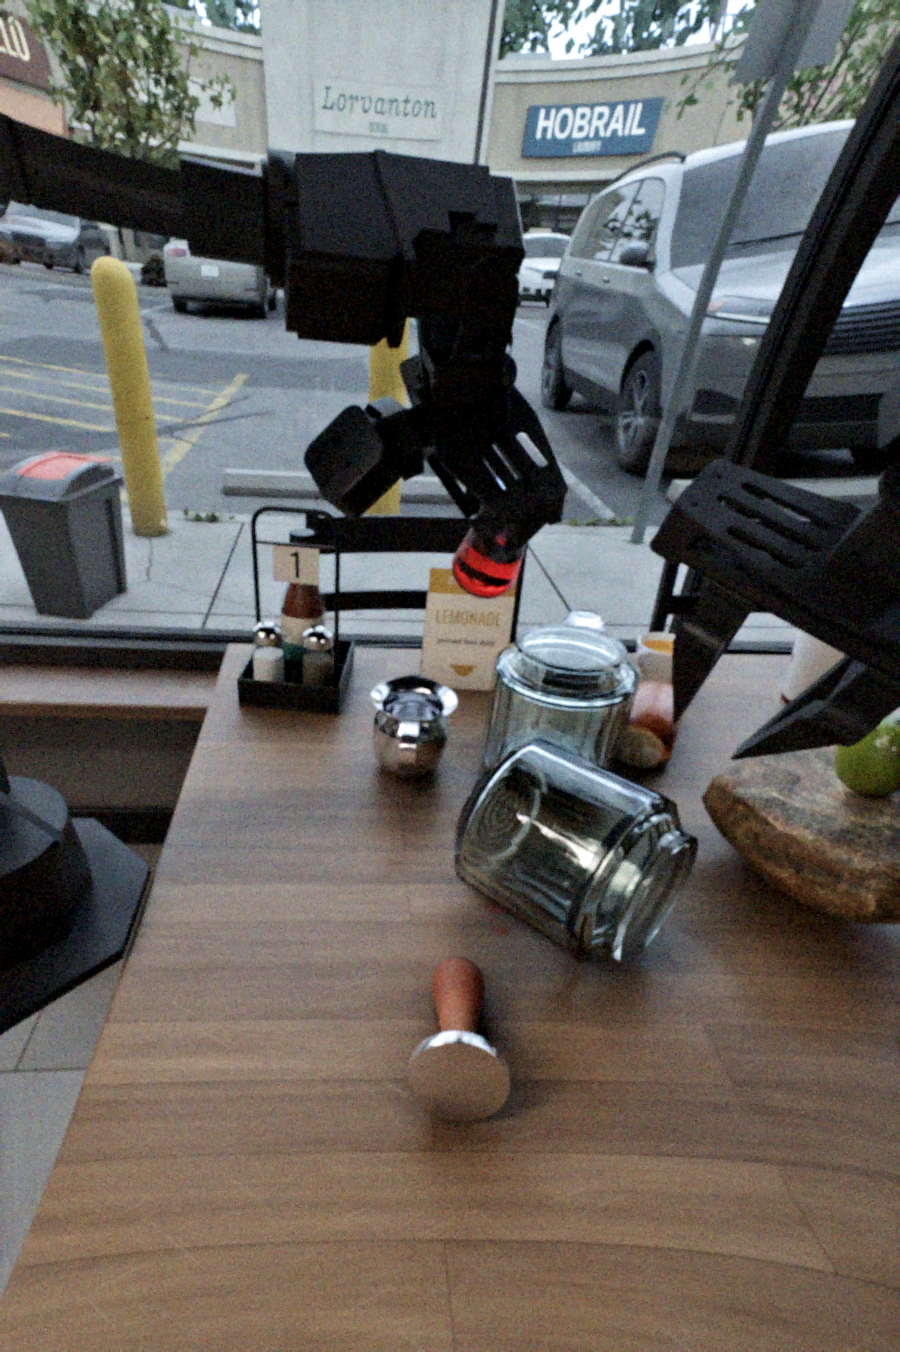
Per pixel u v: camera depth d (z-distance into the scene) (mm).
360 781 714
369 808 678
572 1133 433
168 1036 473
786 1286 387
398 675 908
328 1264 374
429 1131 429
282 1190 400
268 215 338
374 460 423
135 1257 376
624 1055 477
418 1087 427
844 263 1206
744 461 1367
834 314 1236
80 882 546
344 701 846
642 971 535
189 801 675
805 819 558
